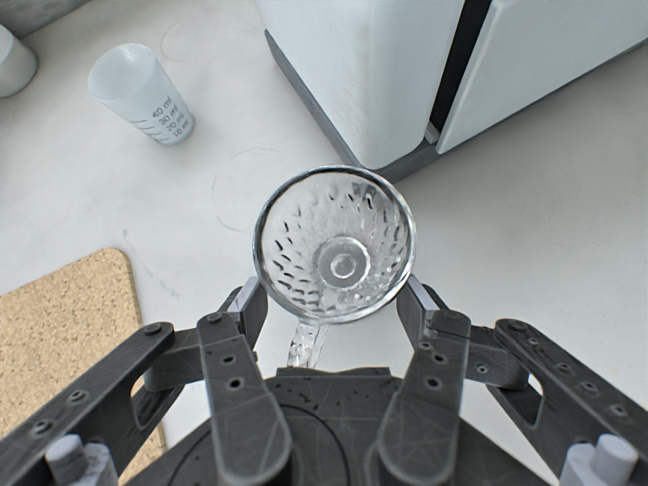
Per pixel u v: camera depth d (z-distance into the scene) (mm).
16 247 242
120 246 227
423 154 181
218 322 95
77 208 244
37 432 57
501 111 163
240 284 202
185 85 268
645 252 170
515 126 205
